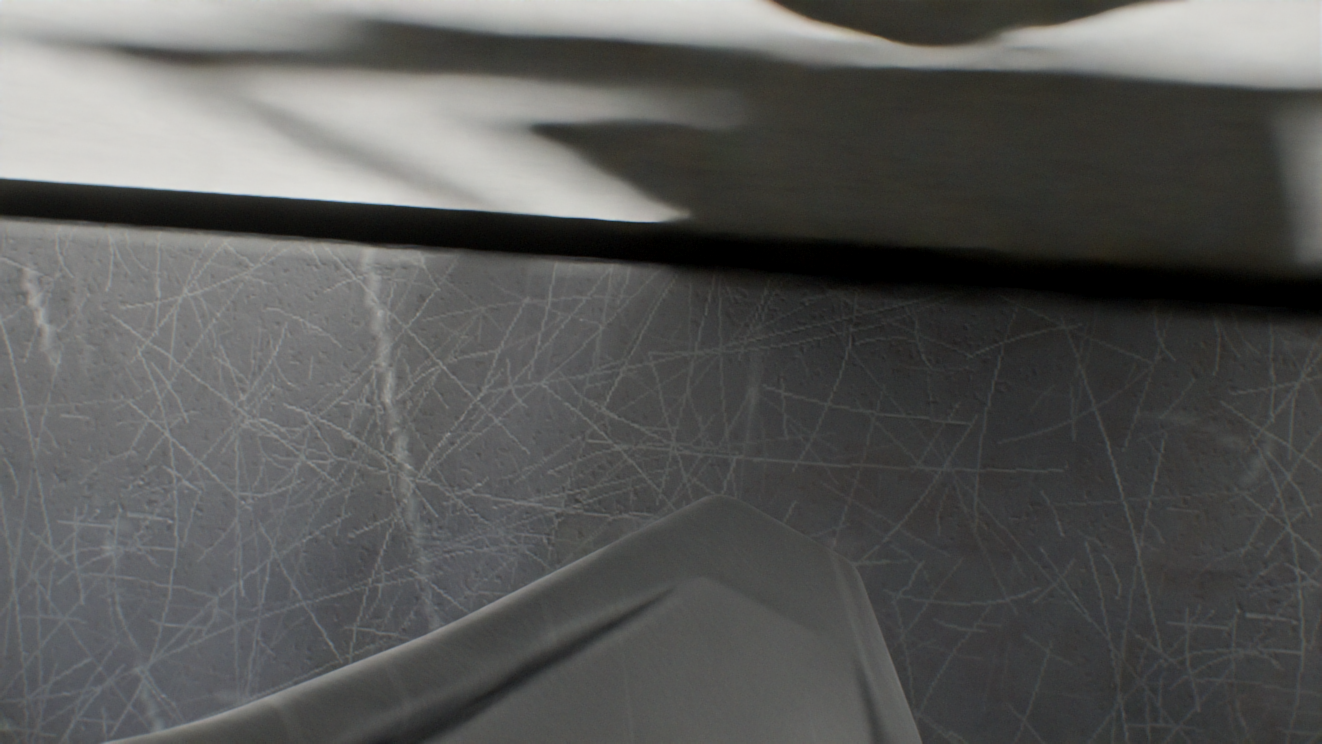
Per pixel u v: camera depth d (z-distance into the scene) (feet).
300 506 0.880
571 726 0.370
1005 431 0.846
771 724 0.410
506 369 0.873
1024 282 0.960
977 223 0.803
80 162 0.849
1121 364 0.842
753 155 0.702
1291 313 0.839
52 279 0.901
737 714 0.405
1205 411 0.837
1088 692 0.834
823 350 0.857
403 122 0.698
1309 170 0.642
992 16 0.494
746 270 0.869
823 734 0.420
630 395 0.866
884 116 0.620
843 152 0.682
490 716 0.358
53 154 0.834
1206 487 0.834
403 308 0.881
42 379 0.898
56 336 0.899
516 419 0.871
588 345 0.870
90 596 0.888
